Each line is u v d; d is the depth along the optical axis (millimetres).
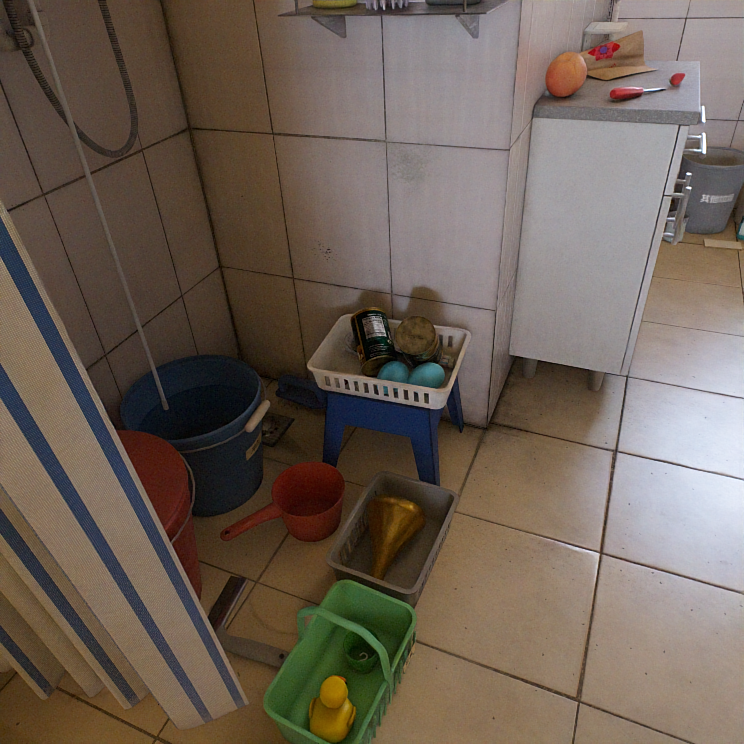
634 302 1360
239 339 1652
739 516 1232
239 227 1430
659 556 1168
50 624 743
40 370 461
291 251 1409
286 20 1110
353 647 1041
